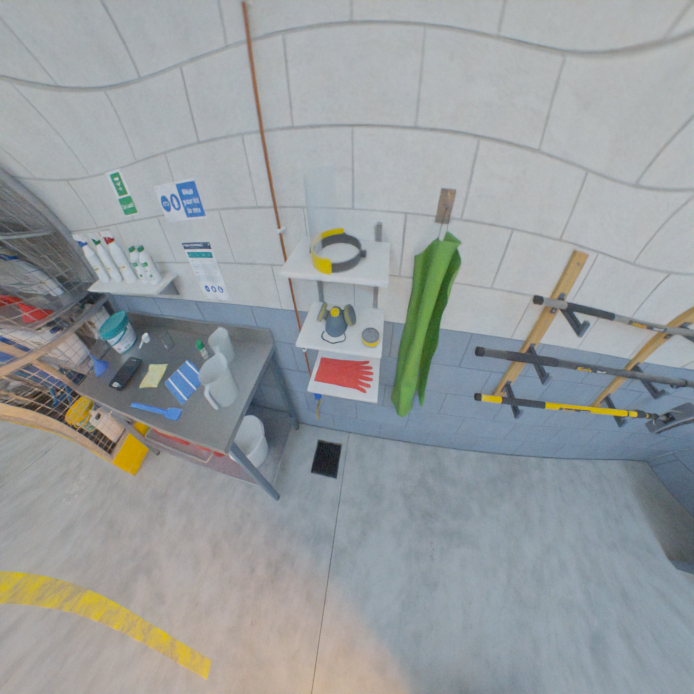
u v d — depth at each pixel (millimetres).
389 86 546
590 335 902
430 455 1766
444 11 414
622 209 564
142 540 1261
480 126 561
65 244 1029
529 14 378
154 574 1150
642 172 495
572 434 1437
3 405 836
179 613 1049
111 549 1186
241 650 992
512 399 1065
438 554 1338
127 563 1154
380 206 759
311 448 1800
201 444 900
